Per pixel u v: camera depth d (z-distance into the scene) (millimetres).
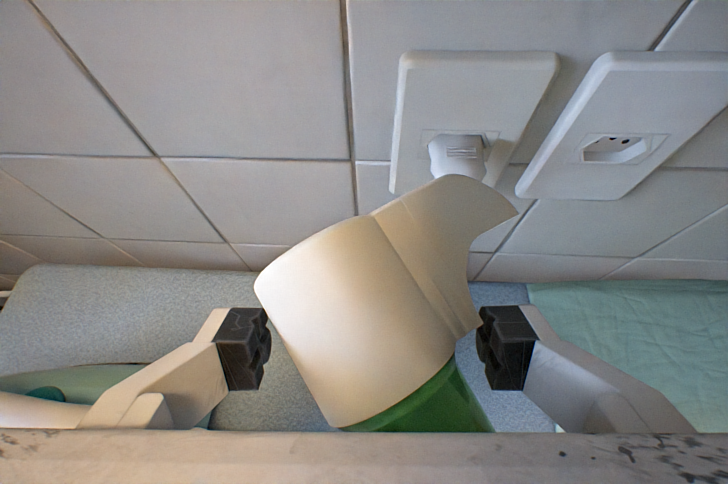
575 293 397
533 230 338
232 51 186
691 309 383
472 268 432
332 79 198
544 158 233
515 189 276
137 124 239
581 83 189
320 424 356
